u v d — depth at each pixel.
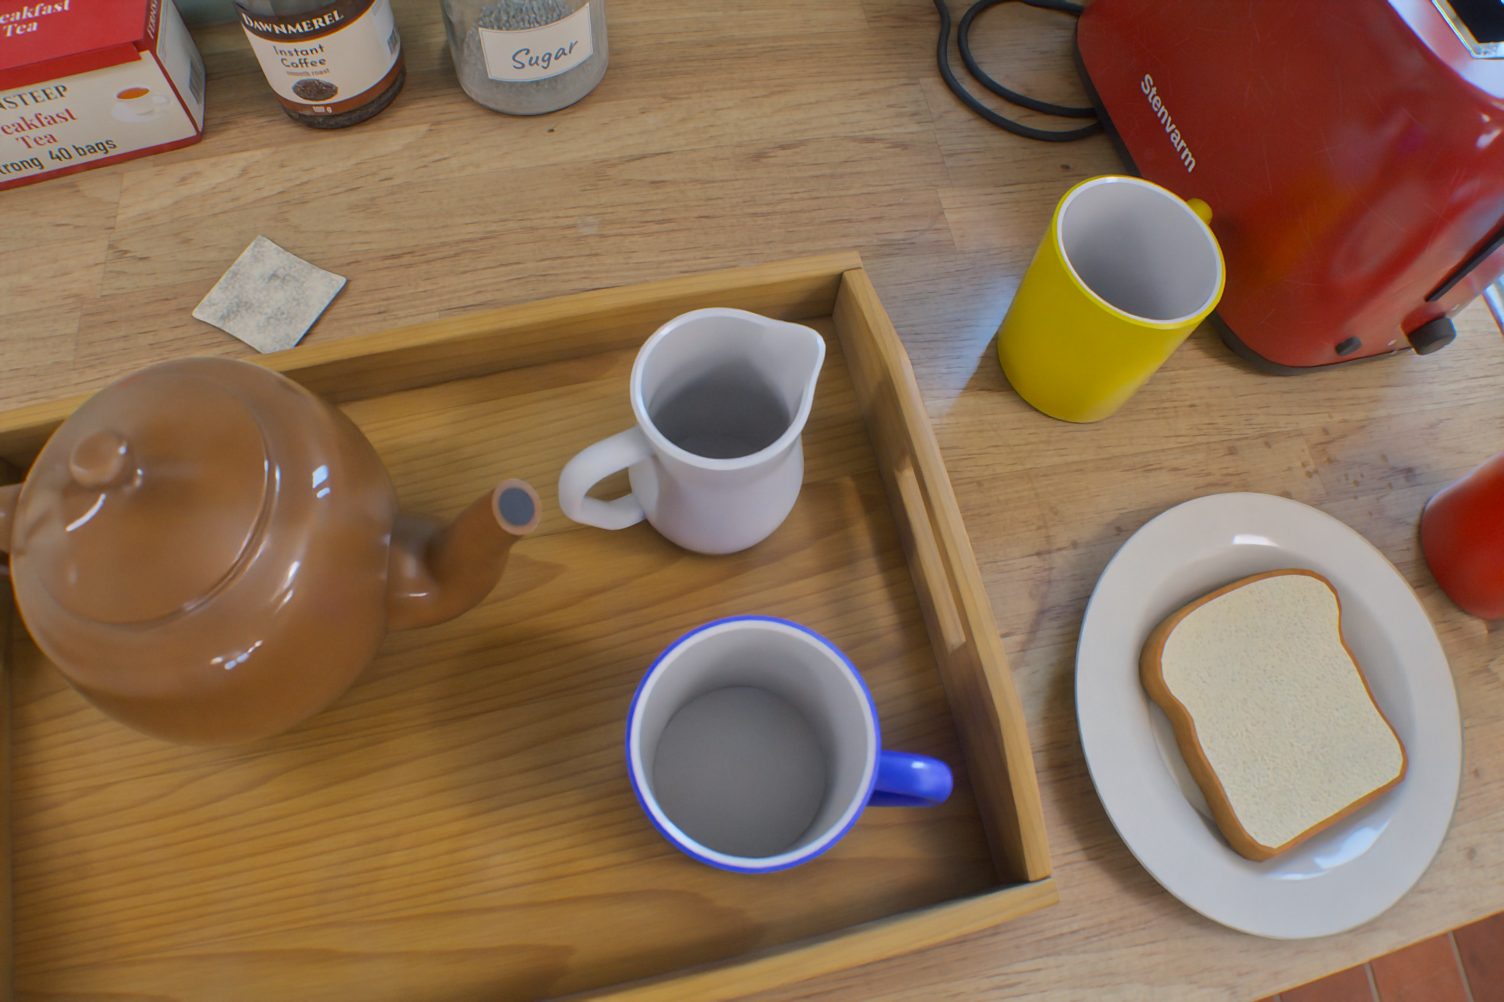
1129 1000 0.366
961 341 0.477
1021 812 0.342
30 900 0.337
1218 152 0.441
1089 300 0.381
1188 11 0.435
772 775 0.376
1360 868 0.374
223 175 0.484
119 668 0.273
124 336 0.443
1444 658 0.411
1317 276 0.412
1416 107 0.332
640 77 0.528
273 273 0.456
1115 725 0.391
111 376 0.434
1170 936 0.377
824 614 0.409
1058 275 0.391
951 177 0.517
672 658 0.304
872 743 0.298
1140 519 0.448
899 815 0.380
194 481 0.275
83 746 0.361
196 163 0.486
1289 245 0.415
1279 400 0.481
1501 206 0.356
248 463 0.286
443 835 0.363
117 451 0.256
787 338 0.349
